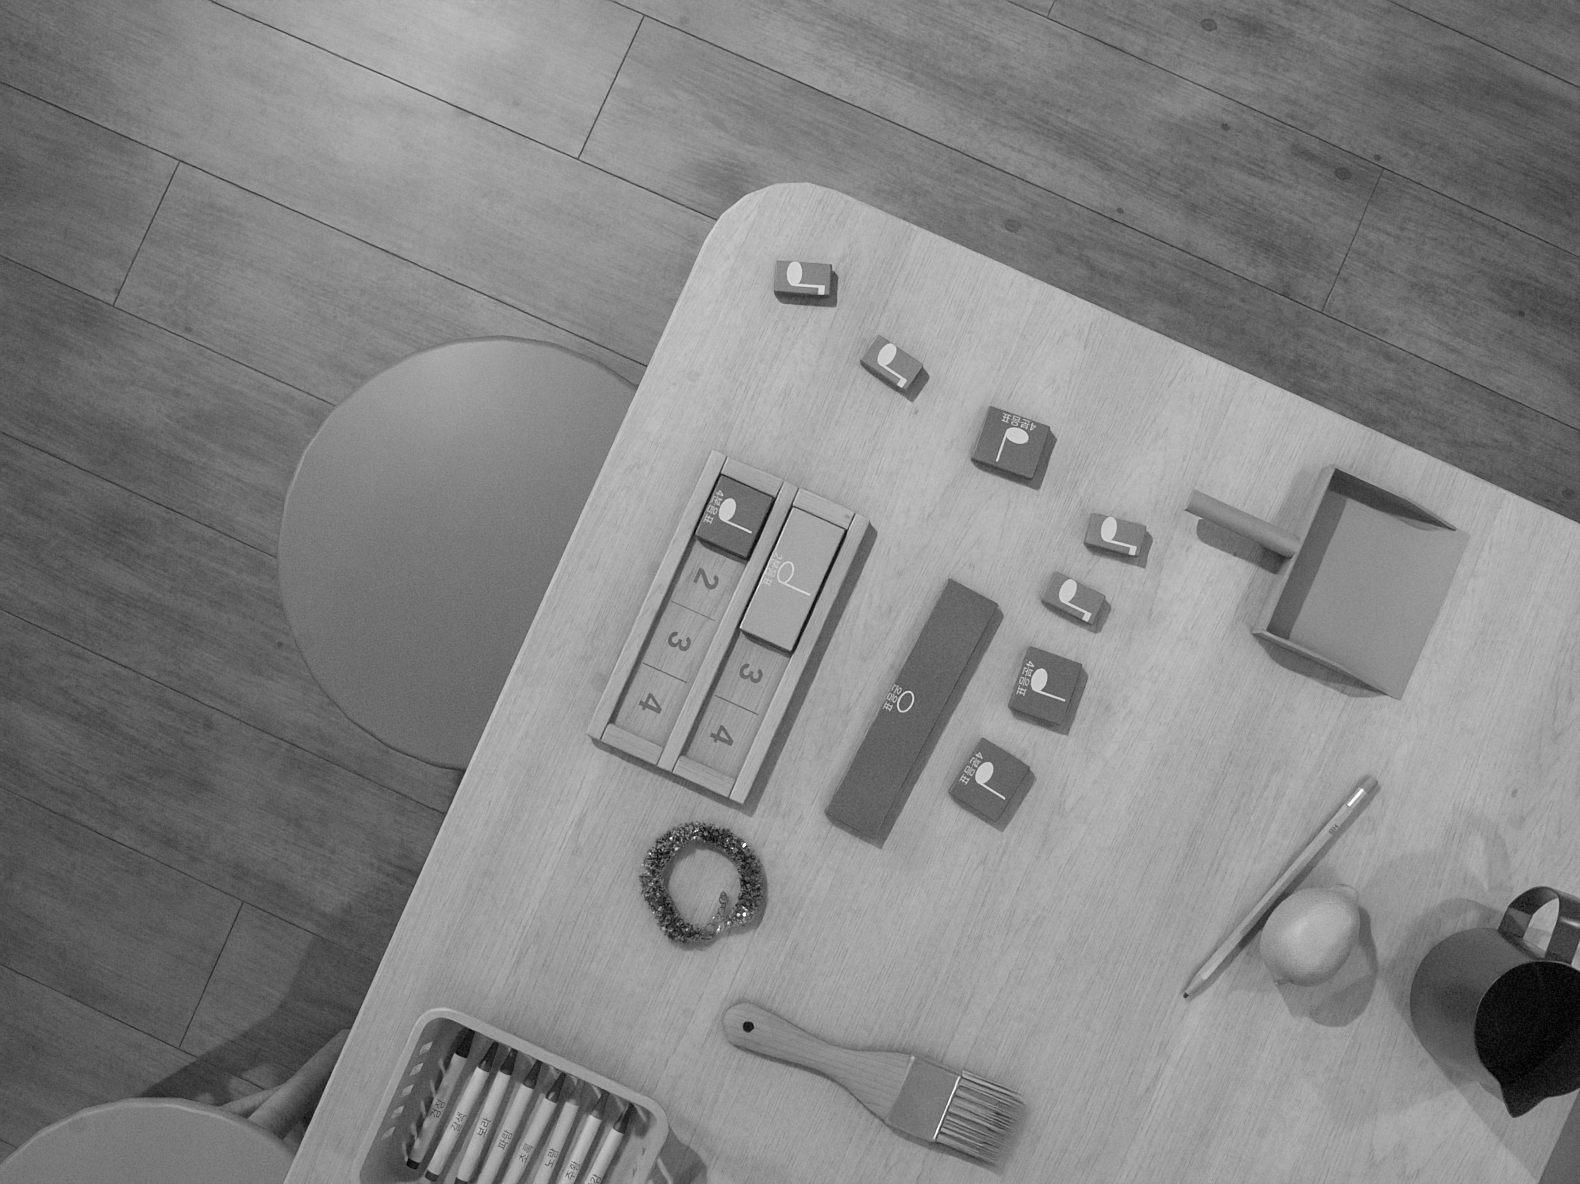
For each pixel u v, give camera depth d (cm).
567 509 143.0
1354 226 176.5
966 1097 117.1
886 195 176.9
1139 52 177.3
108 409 176.7
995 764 118.1
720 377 120.1
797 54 177.5
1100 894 118.8
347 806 175.2
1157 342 120.0
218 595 176.0
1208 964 118.0
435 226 177.1
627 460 120.0
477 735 142.4
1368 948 118.5
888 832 119.0
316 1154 118.5
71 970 174.8
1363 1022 118.4
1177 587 119.4
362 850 175.1
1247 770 119.0
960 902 118.8
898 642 119.4
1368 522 119.3
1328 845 118.8
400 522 143.0
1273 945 114.6
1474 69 177.0
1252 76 177.1
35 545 176.3
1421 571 119.1
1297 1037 118.4
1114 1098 118.3
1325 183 176.7
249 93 177.7
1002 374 120.0
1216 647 119.3
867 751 118.2
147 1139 141.5
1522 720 119.0
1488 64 177.0
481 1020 114.3
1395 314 176.2
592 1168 117.4
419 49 177.8
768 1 177.7
